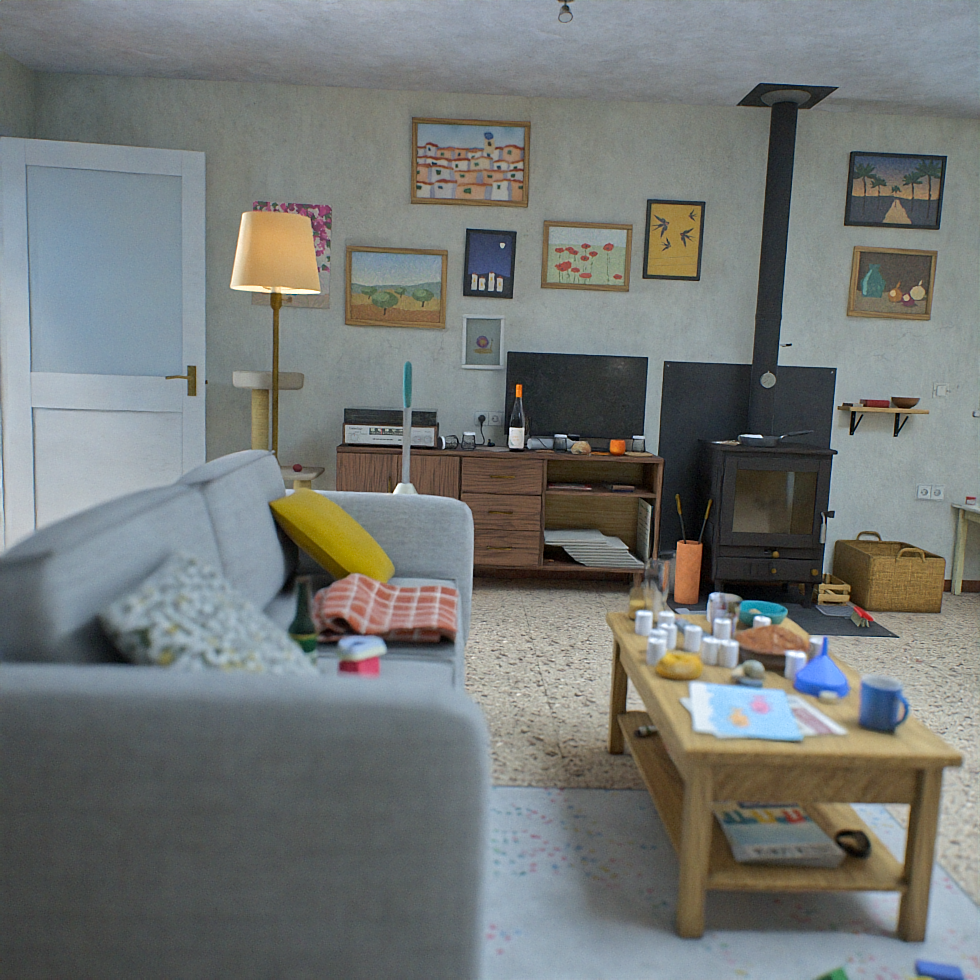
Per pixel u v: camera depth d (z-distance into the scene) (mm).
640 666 2284
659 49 3976
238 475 2446
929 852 1867
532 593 4737
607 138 4778
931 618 4553
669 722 1938
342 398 4913
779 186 4562
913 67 4074
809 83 4352
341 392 4909
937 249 4903
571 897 2009
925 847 1865
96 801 1231
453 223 4811
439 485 4556
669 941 1867
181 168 4474
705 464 4770
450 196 4774
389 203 4788
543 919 1924
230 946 1263
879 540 5074
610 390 4829
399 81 4573
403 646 2313
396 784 1246
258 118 4714
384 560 2822
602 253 4835
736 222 4853
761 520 4922
